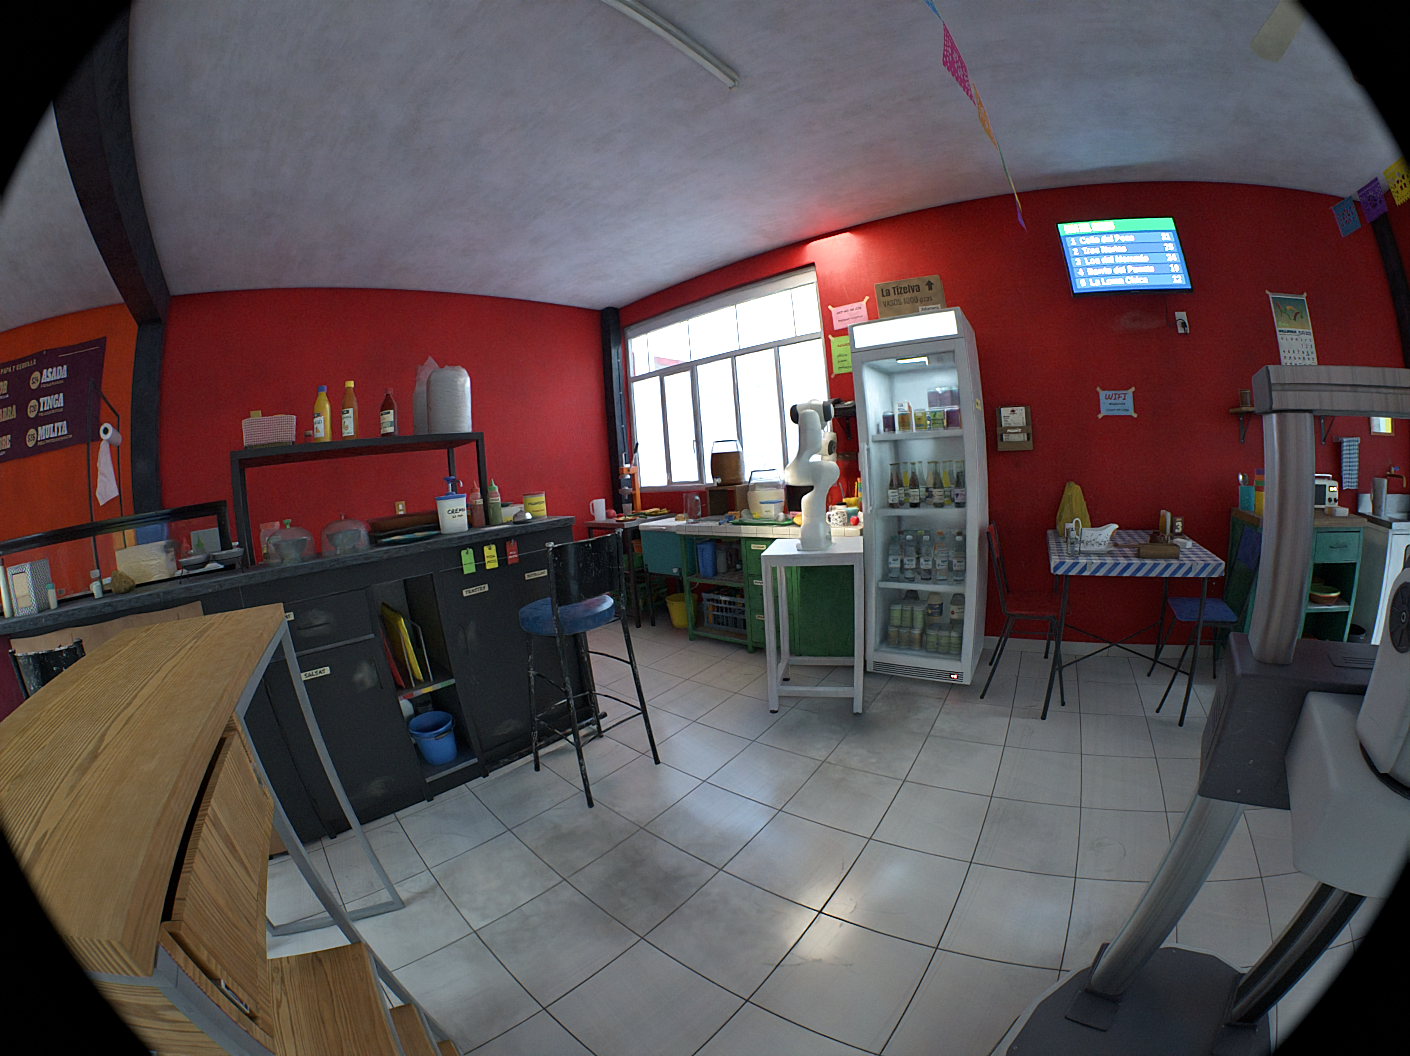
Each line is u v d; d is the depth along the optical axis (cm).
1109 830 91.3
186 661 40.4
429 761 153.5
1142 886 64.6
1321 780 10.3
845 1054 50.8
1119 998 28.3
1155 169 128.8
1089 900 70.2
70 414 87.6
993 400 231.7
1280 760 19.9
